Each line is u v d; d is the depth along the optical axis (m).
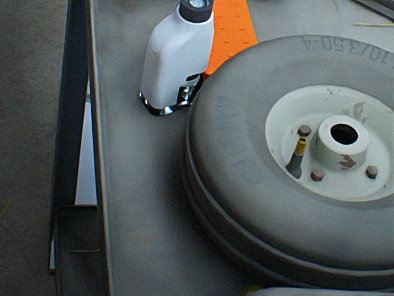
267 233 0.801
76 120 1.425
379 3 1.141
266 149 0.863
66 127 1.431
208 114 0.863
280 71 0.921
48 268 1.671
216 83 0.891
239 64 0.911
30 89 1.945
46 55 2.019
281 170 0.850
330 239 0.797
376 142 0.925
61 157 1.470
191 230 0.874
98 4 1.052
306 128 0.909
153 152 0.927
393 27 1.126
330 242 0.797
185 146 0.869
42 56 2.014
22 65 1.985
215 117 0.859
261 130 0.877
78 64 1.356
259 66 0.914
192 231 0.873
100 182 0.875
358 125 0.899
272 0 1.115
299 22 1.098
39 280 1.650
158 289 0.824
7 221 1.719
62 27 2.085
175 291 0.826
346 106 0.941
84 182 1.800
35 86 1.954
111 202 0.876
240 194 0.812
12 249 1.681
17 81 1.952
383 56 0.959
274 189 0.816
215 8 1.077
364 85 0.943
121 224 0.862
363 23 1.117
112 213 0.868
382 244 0.805
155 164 0.918
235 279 0.847
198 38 0.917
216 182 0.824
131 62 1.002
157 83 0.933
